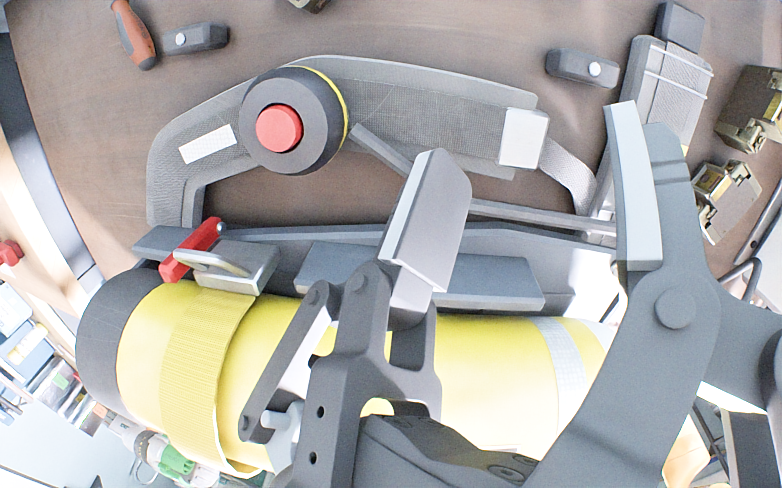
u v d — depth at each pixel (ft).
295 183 0.815
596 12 0.493
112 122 0.709
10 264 0.781
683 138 0.555
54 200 0.978
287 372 0.229
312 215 0.872
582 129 0.662
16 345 1.694
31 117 0.760
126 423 3.564
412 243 0.227
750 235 0.755
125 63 0.601
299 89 0.470
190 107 0.691
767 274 0.682
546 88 0.618
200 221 0.857
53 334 2.157
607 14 0.490
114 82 0.631
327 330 0.621
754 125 0.456
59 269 0.987
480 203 0.655
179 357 0.492
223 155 0.668
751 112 0.443
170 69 0.624
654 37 0.474
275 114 0.475
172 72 0.630
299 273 0.669
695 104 0.499
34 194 0.849
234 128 0.628
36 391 2.144
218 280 0.622
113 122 0.709
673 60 0.454
